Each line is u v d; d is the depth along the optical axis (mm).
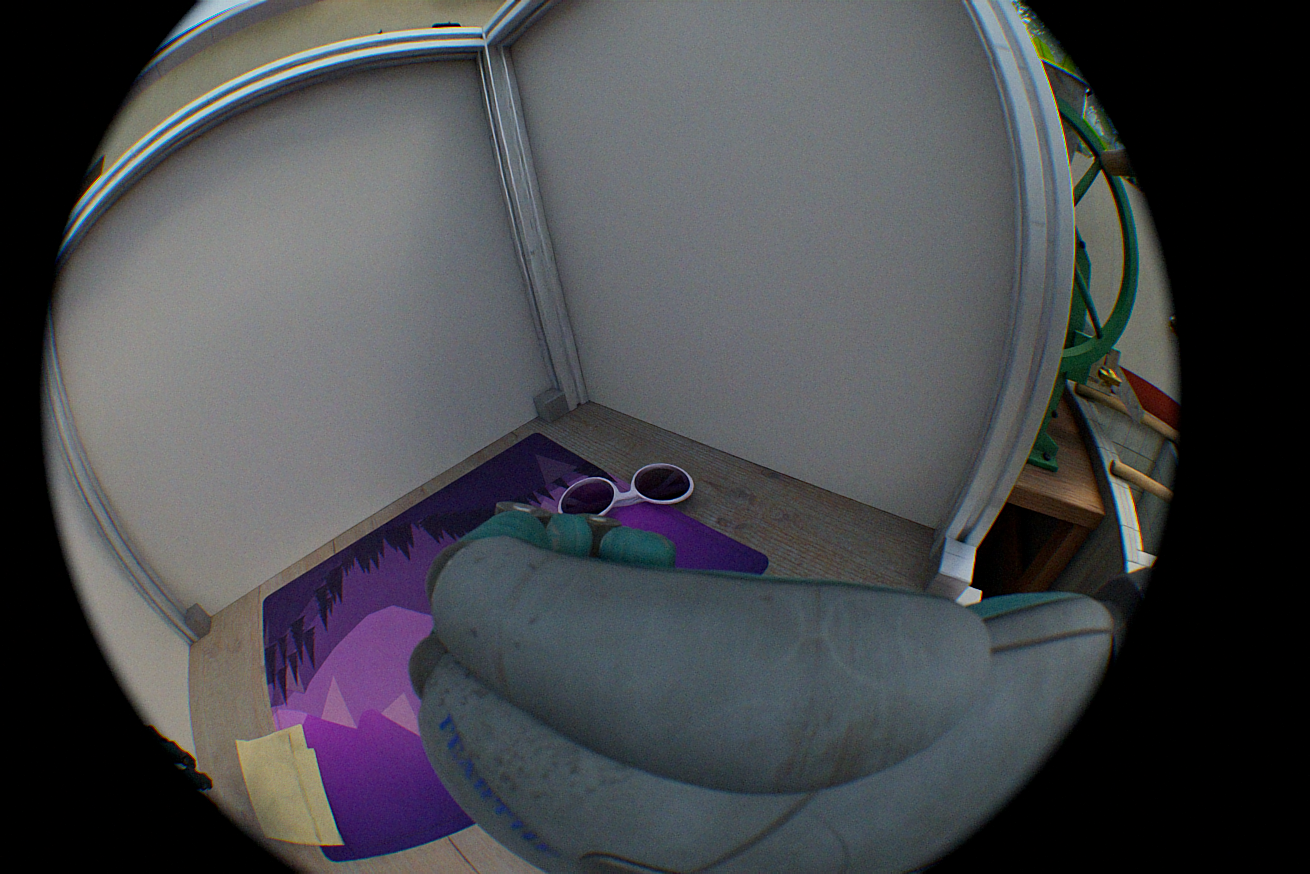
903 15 71
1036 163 54
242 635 204
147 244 109
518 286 501
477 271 452
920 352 202
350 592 291
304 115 218
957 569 161
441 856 61
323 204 285
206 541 225
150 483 154
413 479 454
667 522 337
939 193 140
